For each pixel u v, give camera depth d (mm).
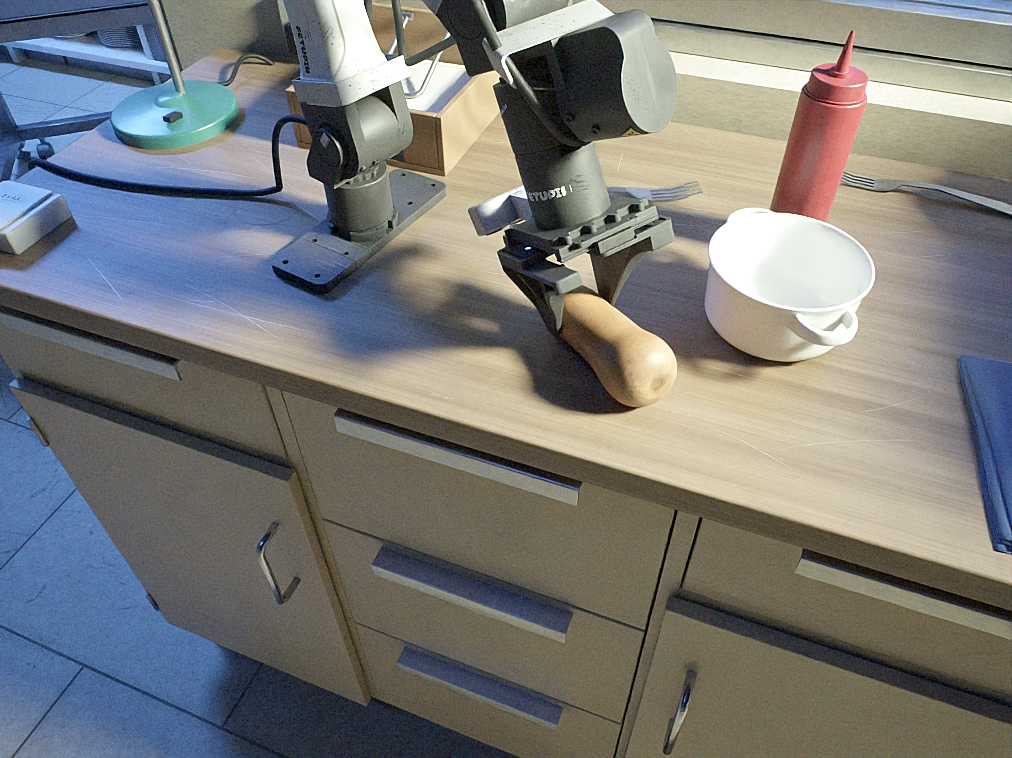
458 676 1004
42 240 784
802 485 557
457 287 720
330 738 1307
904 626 614
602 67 466
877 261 738
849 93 623
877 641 640
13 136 2560
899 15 846
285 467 819
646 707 849
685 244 761
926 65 860
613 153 885
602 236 532
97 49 3030
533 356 654
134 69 3081
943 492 550
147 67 2940
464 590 822
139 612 1474
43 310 733
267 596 1056
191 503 939
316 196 832
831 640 667
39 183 861
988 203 791
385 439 668
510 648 915
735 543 623
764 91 892
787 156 684
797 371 637
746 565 637
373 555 884
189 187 835
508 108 524
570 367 644
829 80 627
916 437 586
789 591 639
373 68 644
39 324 764
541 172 536
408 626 984
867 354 649
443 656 1011
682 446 584
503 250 613
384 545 857
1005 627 535
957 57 852
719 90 910
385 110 676
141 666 1399
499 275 731
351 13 622
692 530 636
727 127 937
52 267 752
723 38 922
